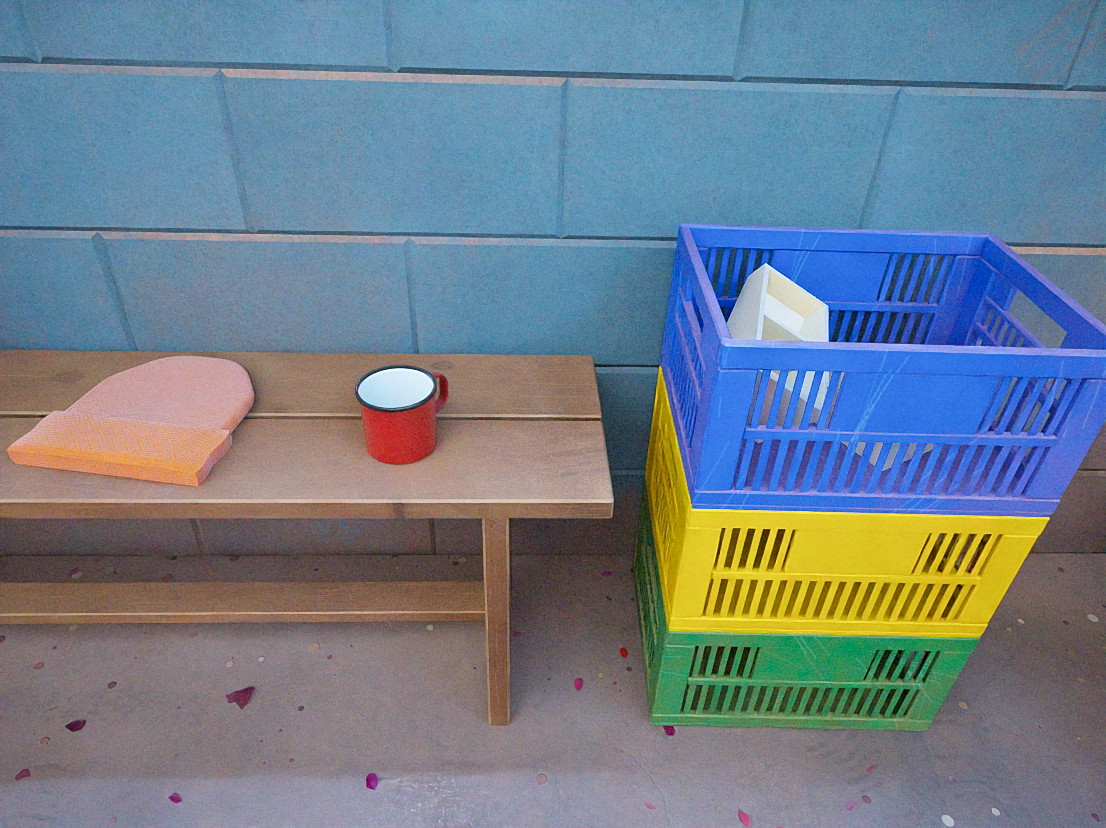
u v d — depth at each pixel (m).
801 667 0.981
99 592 1.080
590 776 1.006
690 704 1.034
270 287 1.007
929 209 0.973
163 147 0.895
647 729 1.064
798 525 0.827
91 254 0.970
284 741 1.032
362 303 1.025
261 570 1.282
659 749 1.040
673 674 0.989
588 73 0.863
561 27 0.833
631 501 1.258
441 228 0.966
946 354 0.698
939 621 0.930
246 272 0.993
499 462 0.839
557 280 1.015
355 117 0.882
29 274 0.984
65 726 1.035
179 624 1.186
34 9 0.806
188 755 1.012
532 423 0.901
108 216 0.942
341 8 0.815
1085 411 0.737
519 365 1.007
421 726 1.057
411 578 1.278
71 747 1.016
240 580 1.262
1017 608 1.266
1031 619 1.248
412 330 1.053
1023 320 1.075
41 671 1.109
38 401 0.906
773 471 0.787
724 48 0.851
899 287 0.981
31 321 1.024
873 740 1.061
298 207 0.943
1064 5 0.837
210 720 1.054
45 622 1.056
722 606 0.914
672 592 0.916
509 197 0.945
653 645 1.072
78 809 0.950
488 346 1.072
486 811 0.964
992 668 1.166
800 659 0.971
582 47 0.845
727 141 0.912
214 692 1.090
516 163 0.920
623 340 1.073
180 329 1.040
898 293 0.986
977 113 0.904
